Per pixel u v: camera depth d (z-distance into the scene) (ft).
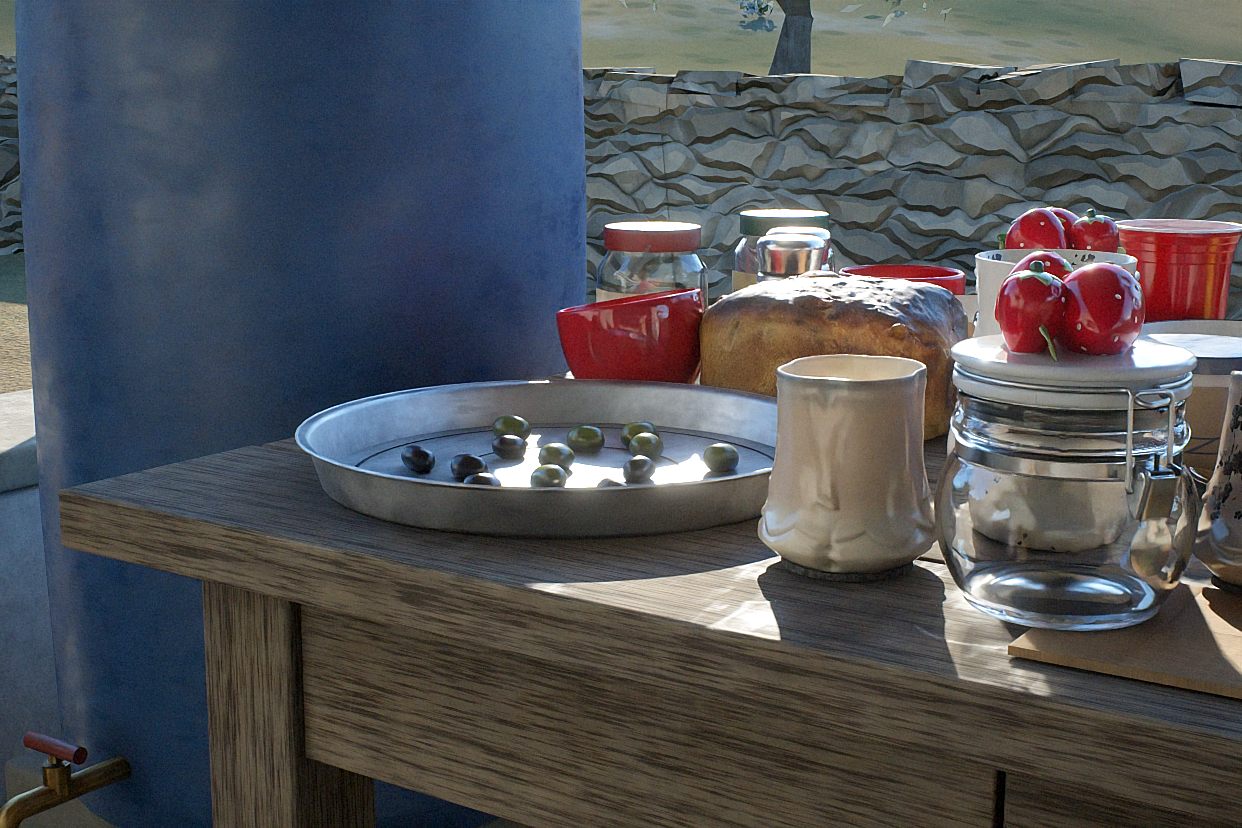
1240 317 21.048
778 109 24.248
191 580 4.416
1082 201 21.965
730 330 3.717
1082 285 2.343
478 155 4.389
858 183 23.785
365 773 3.163
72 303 4.445
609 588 2.619
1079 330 2.321
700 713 2.714
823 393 2.606
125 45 4.214
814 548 2.621
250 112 4.174
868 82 23.322
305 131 4.191
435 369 4.404
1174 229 4.341
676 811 2.770
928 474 3.366
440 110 4.305
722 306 3.759
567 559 2.774
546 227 4.619
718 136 24.865
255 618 3.219
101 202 4.319
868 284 3.705
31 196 4.553
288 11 4.141
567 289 4.763
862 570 2.638
